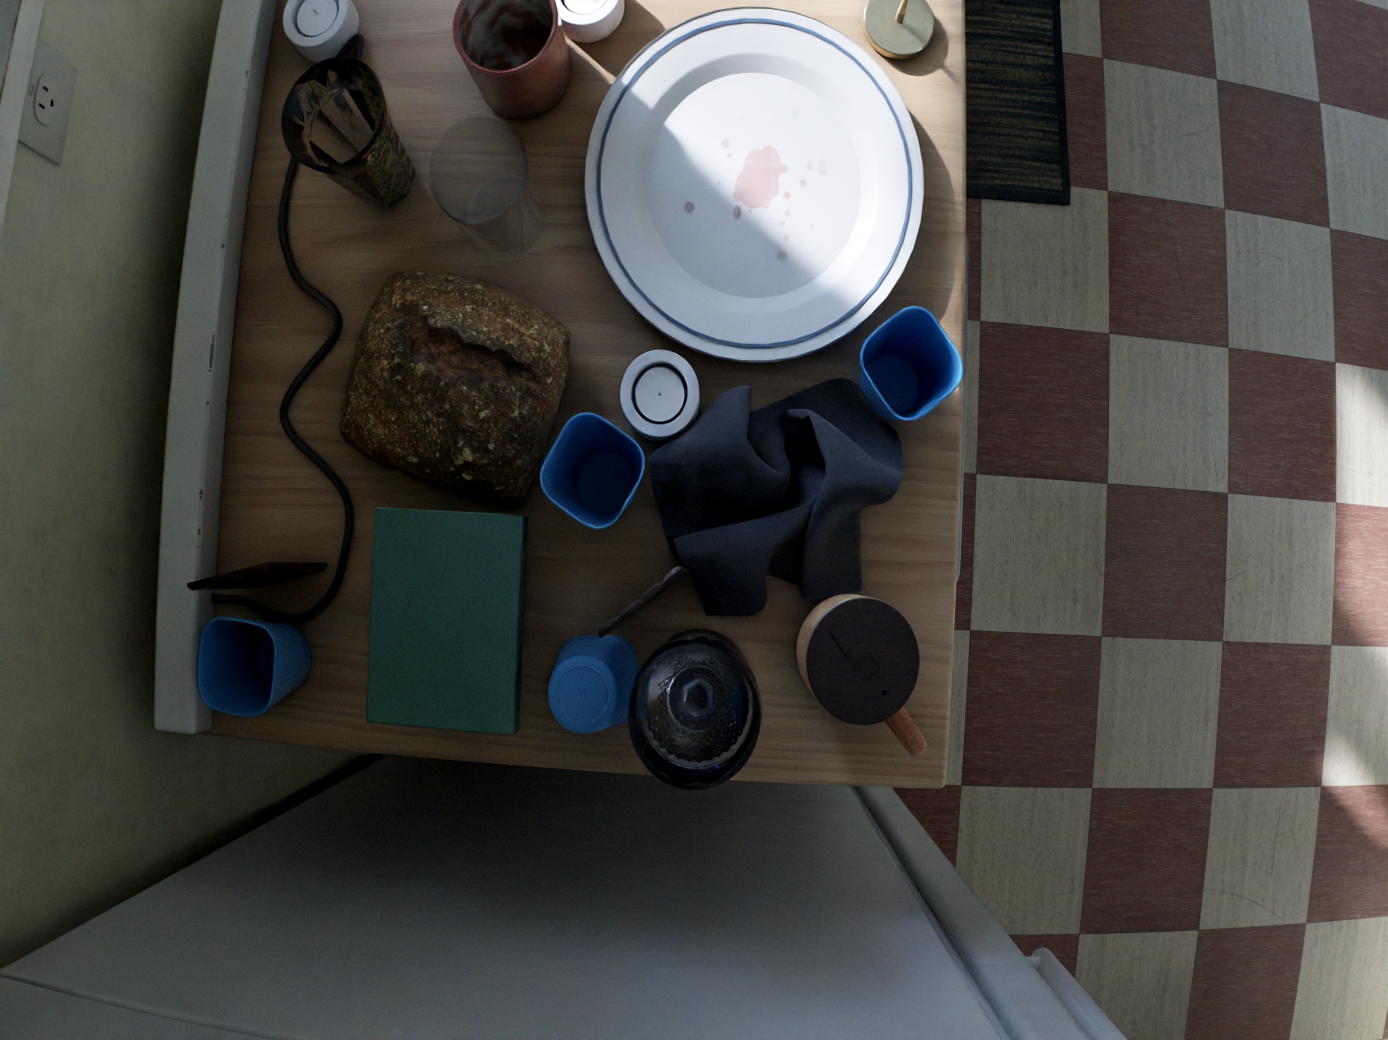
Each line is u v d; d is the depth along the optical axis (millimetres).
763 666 871
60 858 757
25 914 701
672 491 852
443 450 804
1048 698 1798
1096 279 1813
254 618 872
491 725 786
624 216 856
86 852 798
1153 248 1814
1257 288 1813
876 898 996
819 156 868
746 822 1290
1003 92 1814
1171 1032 1786
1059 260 1813
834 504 821
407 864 1003
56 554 755
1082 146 1817
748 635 872
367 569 873
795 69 864
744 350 850
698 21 855
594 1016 688
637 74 854
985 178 1810
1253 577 1802
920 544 873
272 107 881
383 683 786
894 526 874
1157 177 1816
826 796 1468
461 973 742
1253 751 1796
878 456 864
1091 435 1807
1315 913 1790
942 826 1794
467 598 788
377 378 799
